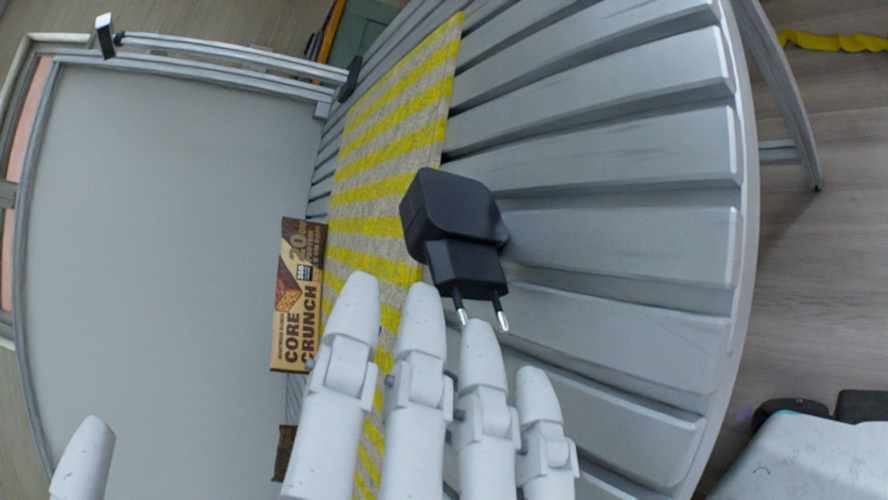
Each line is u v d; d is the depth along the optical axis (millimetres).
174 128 570
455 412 94
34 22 561
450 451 180
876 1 244
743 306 92
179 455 558
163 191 567
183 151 583
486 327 123
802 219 525
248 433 642
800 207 531
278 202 679
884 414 191
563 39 155
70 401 426
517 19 190
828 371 399
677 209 101
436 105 253
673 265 99
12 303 341
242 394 642
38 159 397
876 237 339
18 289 355
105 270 503
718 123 89
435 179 173
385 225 298
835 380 375
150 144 546
